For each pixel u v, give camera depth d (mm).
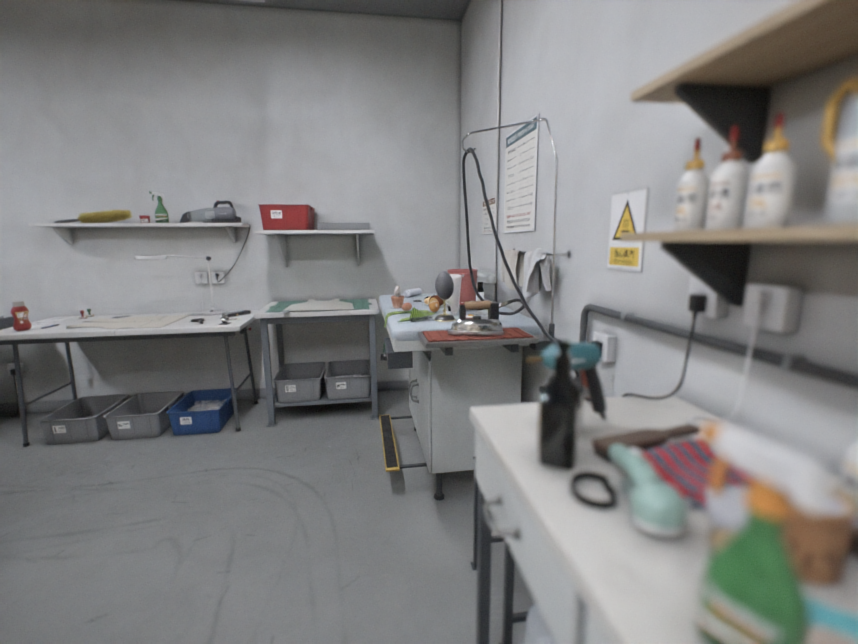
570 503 669
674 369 1153
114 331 2616
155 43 2974
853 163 580
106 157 3053
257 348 3462
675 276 1136
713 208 824
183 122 3088
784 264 843
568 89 1664
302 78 3155
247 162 3201
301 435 2841
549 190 1862
